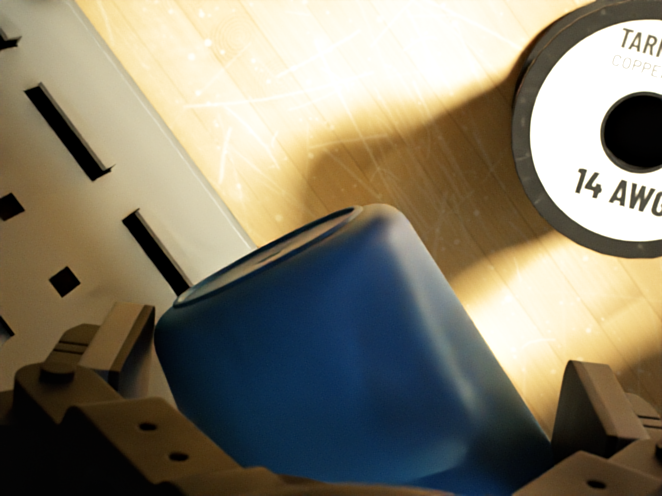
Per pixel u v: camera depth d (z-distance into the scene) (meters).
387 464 0.202
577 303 0.515
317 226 0.237
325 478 0.204
